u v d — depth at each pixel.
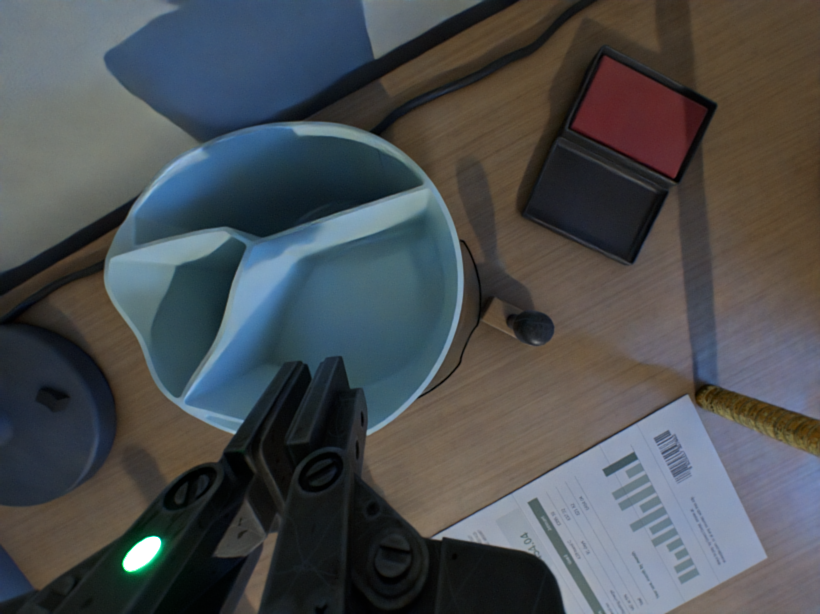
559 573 0.272
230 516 0.057
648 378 0.254
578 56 0.226
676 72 0.228
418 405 0.254
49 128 0.162
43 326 0.242
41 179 0.187
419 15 0.215
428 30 0.232
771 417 0.202
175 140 0.211
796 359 0.255
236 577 0.059
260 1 0.157
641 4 0.223
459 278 0.124
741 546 0.272
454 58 0.225
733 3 0.223
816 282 0.248
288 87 0.218
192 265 0.144
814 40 0.227
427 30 0.232
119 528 0.263
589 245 0.233
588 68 0.220
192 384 0.116
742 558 0.274
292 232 0.111
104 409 0.239
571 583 0.274
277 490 0.069
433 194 0.114
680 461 0.262
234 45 0.171
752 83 0.230
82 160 0.189
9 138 0.156
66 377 0.226
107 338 0.244
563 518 0.266
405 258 0.175
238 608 0.273
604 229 0.237
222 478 0.057
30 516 0.260
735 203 0.240
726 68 0.228
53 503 0.259
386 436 0.257
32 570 0.266
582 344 0.250
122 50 0.146
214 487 0.055
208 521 0.053
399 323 0.179
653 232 0.241
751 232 0.242
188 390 0.116
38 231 0.224
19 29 0.121
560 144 0.229
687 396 0.256
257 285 0.128
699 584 0.276
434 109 0.229
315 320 0.178
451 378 0.252
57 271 0.238
